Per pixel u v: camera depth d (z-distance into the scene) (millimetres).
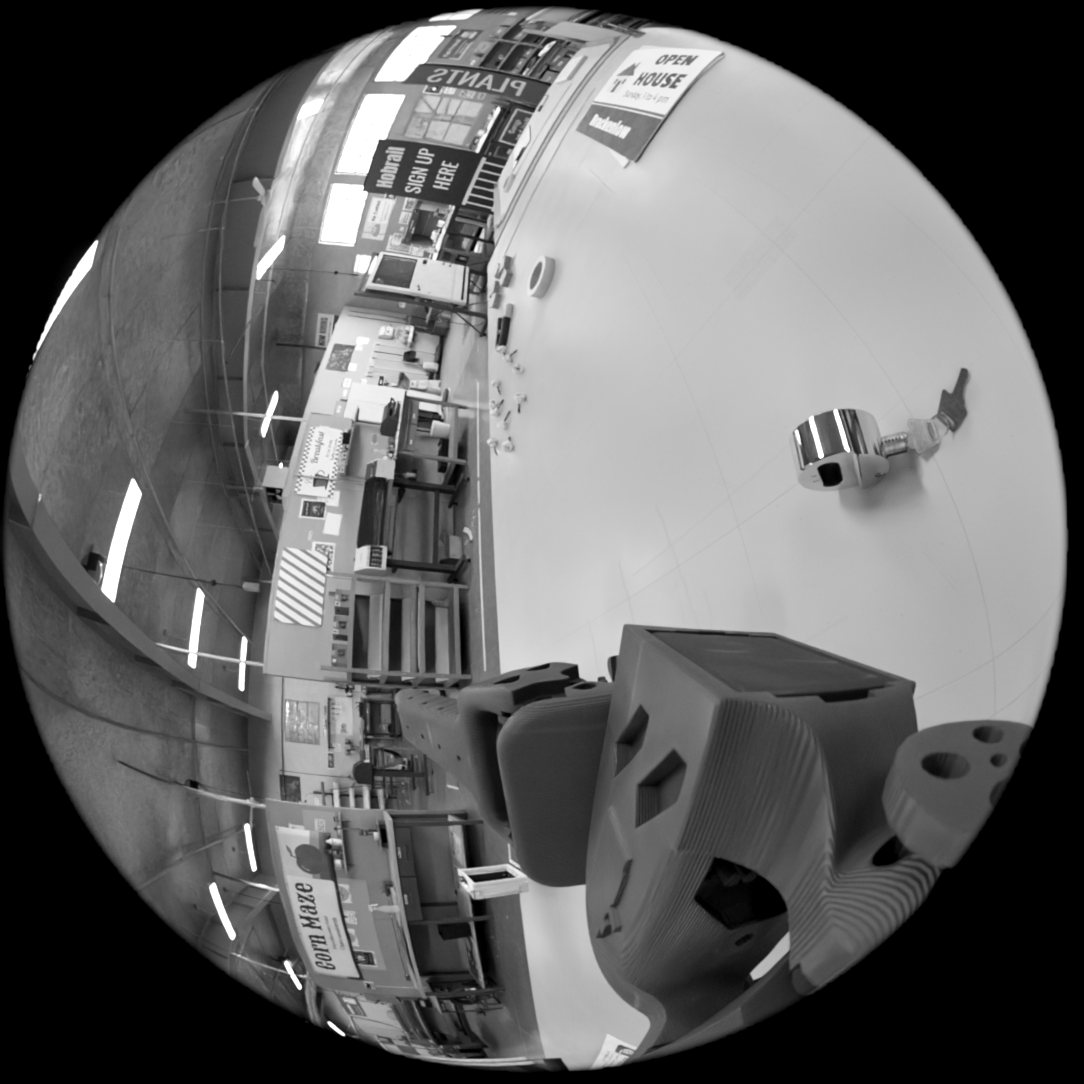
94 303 1392
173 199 1740
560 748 74
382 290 4935
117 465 2994
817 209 263
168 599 5162
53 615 1650
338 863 3269
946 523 191
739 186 361
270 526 10411
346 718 10643
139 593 3971
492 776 99
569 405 761
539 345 939
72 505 2060
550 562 764
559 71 4061
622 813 51
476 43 3223
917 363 205
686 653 52
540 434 871
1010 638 122
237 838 6510
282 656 4182
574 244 817
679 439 480
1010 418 123
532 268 1069
